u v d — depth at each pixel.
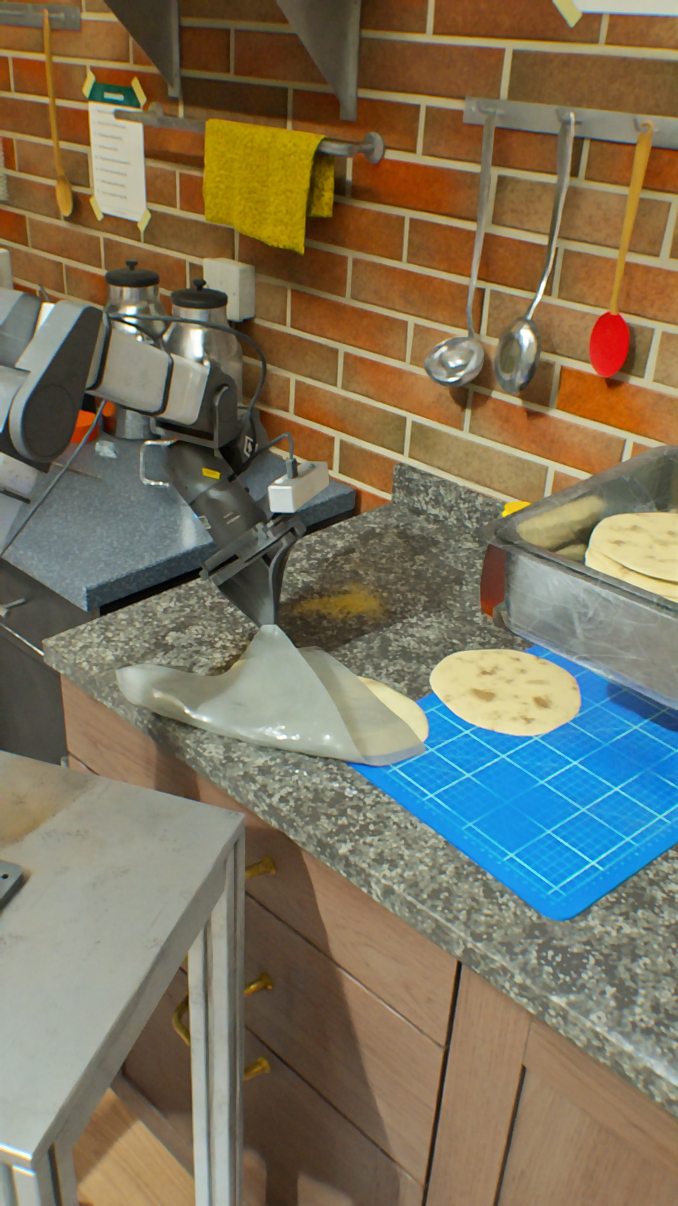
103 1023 0.706
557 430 1.374
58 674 1.502
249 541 1.015
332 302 1.577
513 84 1.257
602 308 1.276
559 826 0.949
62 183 1.916
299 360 1.667
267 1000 1.120
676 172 1.156
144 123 1.634
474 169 1.336
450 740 1.055
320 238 1.552
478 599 1.323
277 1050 1.142
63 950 0.759
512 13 1.228
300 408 1.703
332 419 1.659
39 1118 0.644
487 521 1.460
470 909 0.858
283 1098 1.170
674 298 1.205
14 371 0.771
